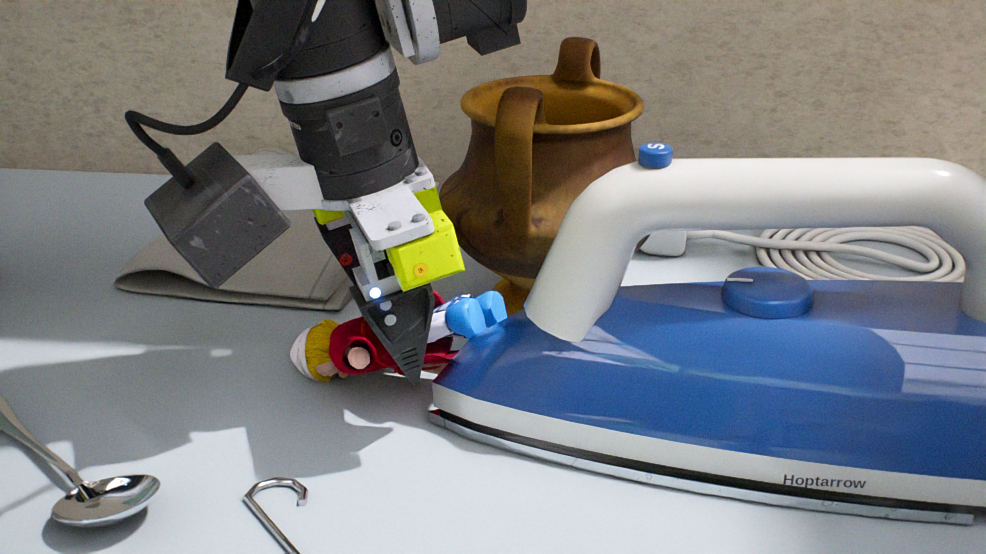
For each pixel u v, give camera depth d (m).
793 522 0.547
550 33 0.902
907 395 0.534
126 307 0.740
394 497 0.563
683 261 0.804
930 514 0.543
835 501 0.549
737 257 0.810
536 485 0.572
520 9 0.570
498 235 0.662
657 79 0.908
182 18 0.927
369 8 0.556
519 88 0.632
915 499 0.545
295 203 0.578
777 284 0.569
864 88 0.895
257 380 0.661
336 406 0.636
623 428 0.569
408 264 0.535
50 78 0.958
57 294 0.756
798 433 0.545
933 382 0.533
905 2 0.867
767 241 0.803
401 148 0.580
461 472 0.582
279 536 0.531
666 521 0.547
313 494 0.565
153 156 0.976
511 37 0.586
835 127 0.909
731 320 0.558
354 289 0.575
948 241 0.545
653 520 0.548
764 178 0.539
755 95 0.905
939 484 0.539
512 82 0.727
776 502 0.556
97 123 0.969
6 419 0.617
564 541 0.534
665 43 0.896
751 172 0.540
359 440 0.607
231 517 0.549
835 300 0.572
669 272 0.788
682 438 0.561
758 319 0.556
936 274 0.773
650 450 0.569
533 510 0.554
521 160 0.629
